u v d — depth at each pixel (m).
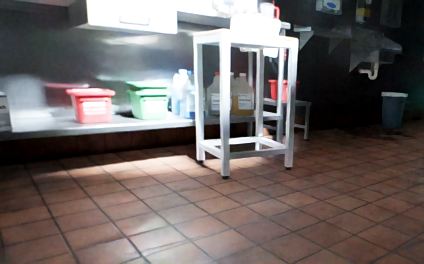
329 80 3.505
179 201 1.472
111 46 2.057
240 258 1.058
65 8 1.848
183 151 2.337
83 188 1.548
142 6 1.711
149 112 1.977
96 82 2.045
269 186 1.736
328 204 1.544
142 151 2.272
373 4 3.728
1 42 1.688
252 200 1.536
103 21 1.605
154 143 2.383
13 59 1.740
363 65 3.842
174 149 2.378
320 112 3.518
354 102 3.879
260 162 2.176
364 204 1.570
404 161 2.434
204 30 2.454
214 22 2.283
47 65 1.852
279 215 1.394
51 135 1.579
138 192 1.544
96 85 2.049
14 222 1.181
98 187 1.573
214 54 2.552
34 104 1.850
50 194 1.453
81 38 1.937
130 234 1.159
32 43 1.781
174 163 2.038
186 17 2.109
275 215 1.392
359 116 3.994
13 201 1.354
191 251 1.079
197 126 2.009
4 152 1.796
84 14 1.598
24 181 1.585
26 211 1.274
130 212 1.331
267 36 1.741
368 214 1.458
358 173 2.063
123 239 1.123
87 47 1.969
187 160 2.120
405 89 4.599
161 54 2.280
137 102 1.955
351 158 2.426
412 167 2.281
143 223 1.247
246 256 1.072
